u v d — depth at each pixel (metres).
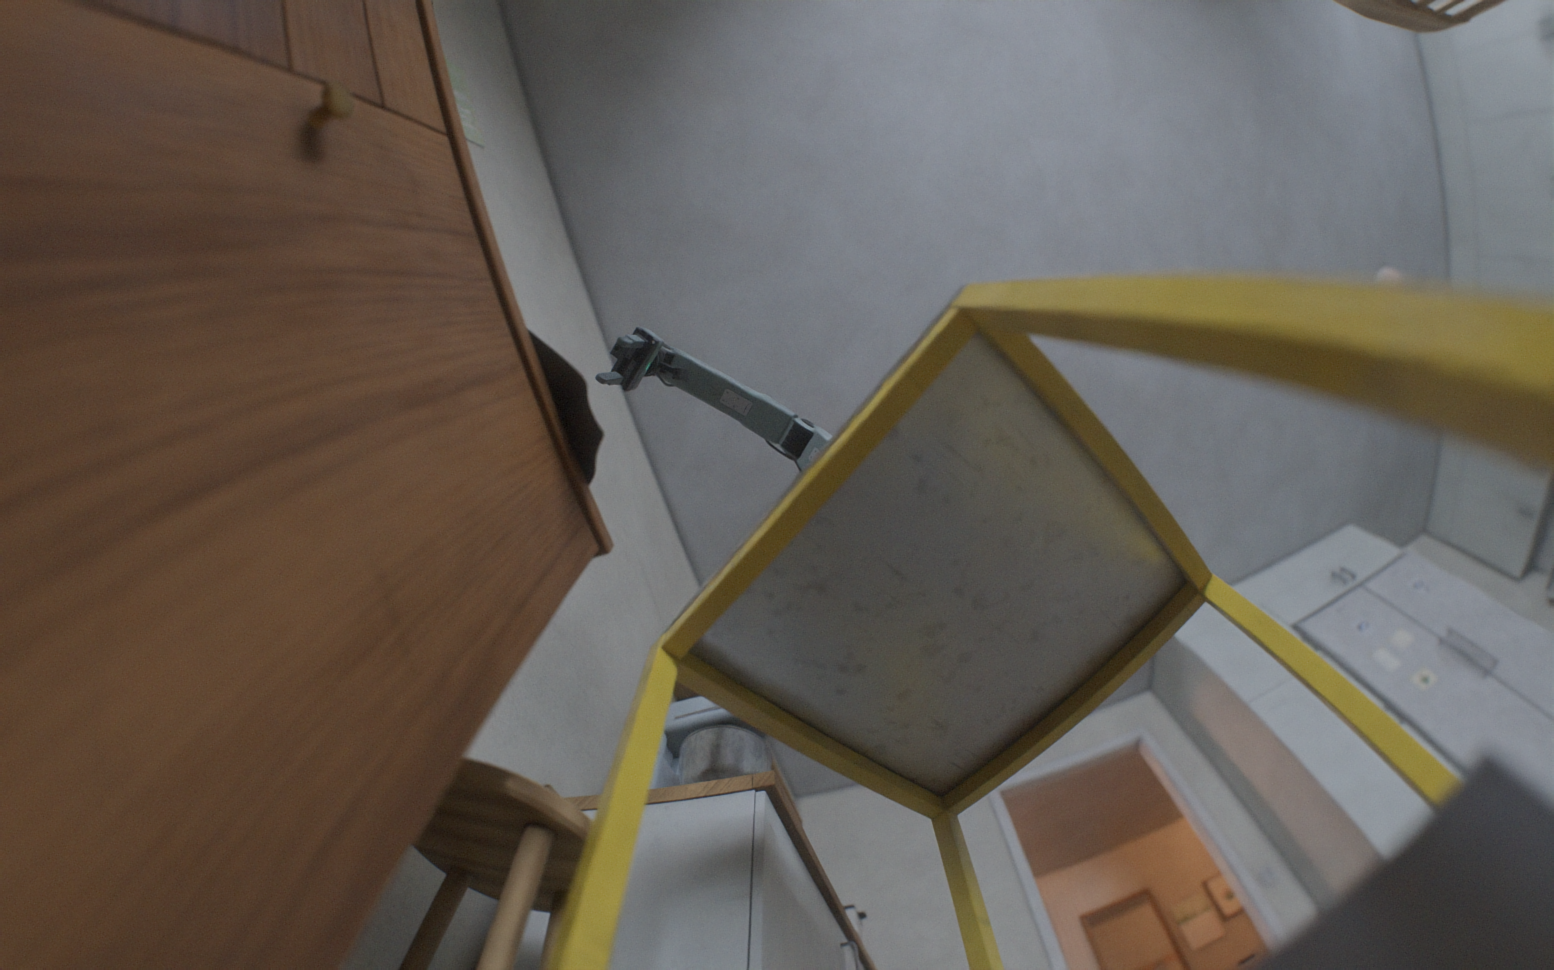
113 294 0.121
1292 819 1.355
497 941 0.322
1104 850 3.291
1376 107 1.416
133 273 0.131
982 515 0.582
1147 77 1.594
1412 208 1.584
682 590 2.154
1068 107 1.679
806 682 0.663
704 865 0.671
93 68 0.084
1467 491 1.847
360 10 0.296
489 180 1.324
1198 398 2.071
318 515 0.239
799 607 0.624
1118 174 1.760
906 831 2.465
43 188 0.077
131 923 0.066
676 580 2.118
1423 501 2.237
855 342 2.038
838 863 2.403
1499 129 0.921
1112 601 0.623
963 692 0.671
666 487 2.249
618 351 0.907
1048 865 3.311
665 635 0.627
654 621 1.759
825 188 1.840
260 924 0.117
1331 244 1.749
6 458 0.071
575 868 0.488
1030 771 2.517
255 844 0.136
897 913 2.032
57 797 0.062
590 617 1.335
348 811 0.194
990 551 0.597
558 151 1.783
